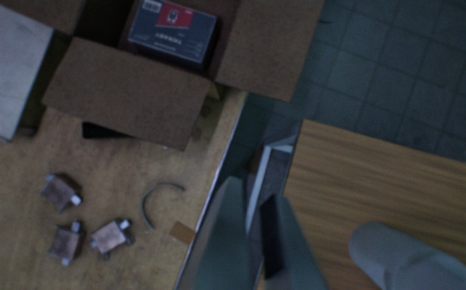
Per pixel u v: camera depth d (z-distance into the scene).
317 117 1.483
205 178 0.599
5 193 0.598
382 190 0.578
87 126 0.544
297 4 0.443
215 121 0.601
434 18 1.494
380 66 1.489
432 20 1.494
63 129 0.601
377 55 1.490
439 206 0.577
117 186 0.598
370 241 0.503
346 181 0.578
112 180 0.599
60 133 0.601
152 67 0.456
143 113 0.438
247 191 1.475
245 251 0.097
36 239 0.596
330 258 0.575
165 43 0.538
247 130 1.482
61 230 0.568
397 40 1.492
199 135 0.600
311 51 1.490
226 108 0.602
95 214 0.597
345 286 0.574
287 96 0.434
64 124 0.601
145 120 0.436
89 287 0.594
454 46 1.491
